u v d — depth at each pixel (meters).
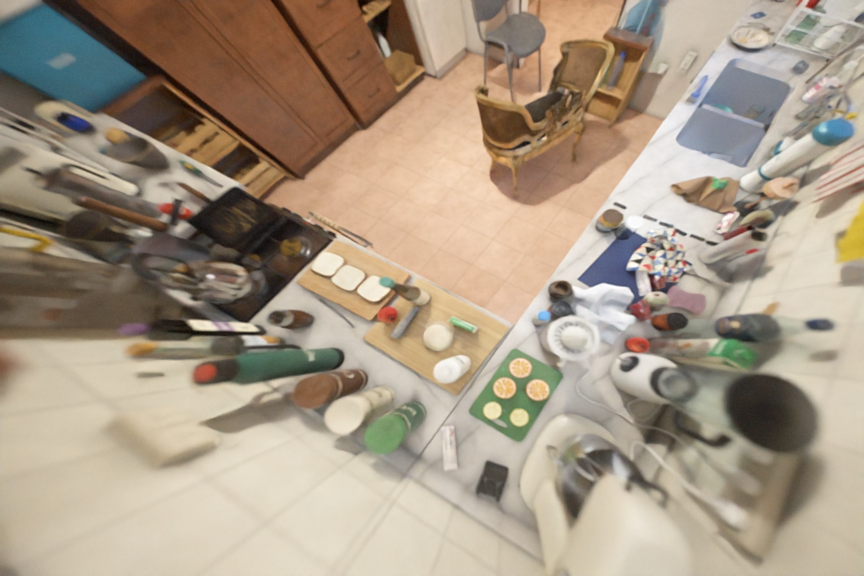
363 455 0.546
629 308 0.698
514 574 0.452
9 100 1.072
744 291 0.662
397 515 0.447
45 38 0.947
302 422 0.548
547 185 1.913
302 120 1.694
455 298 0.720
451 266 1.730
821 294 0.484
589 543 0.335
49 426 0.321
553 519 0.459
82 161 0.794
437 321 0.701
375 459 0.552
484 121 1.356
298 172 1.902
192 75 1.222
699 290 0.736
